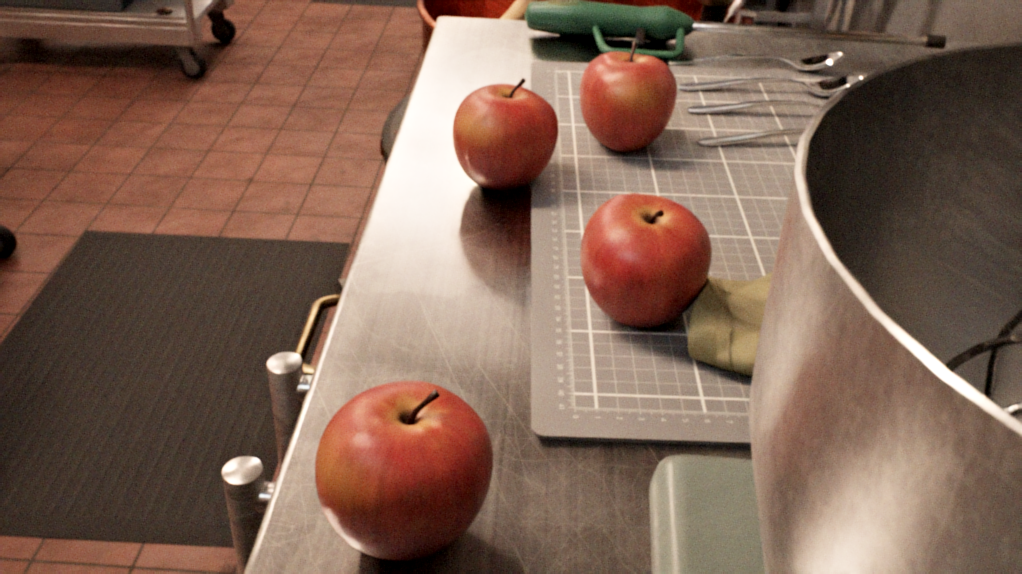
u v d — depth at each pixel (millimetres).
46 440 1735
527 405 476
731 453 453
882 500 174
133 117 2832
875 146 273
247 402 1835
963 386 153
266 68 3157
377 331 521
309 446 448
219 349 1961
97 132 2746
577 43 875
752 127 736
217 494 1643
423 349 509
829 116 241
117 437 1748
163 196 2465
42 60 3155
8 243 2188
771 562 232
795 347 200
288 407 648
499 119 607
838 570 190
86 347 1954
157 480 1666
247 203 2449
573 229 607
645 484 435
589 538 409
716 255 587
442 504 362
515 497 426
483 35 885
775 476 212
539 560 399
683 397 480
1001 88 285
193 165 2604
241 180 2545
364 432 365
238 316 2052
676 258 485
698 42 886
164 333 1997
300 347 1480
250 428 1777
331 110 2911
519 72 817
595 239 498
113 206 2418
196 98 2952
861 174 275
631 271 485
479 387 486
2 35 2993
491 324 529
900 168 286
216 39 3350
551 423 462
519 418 468
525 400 479
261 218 2392
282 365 639
